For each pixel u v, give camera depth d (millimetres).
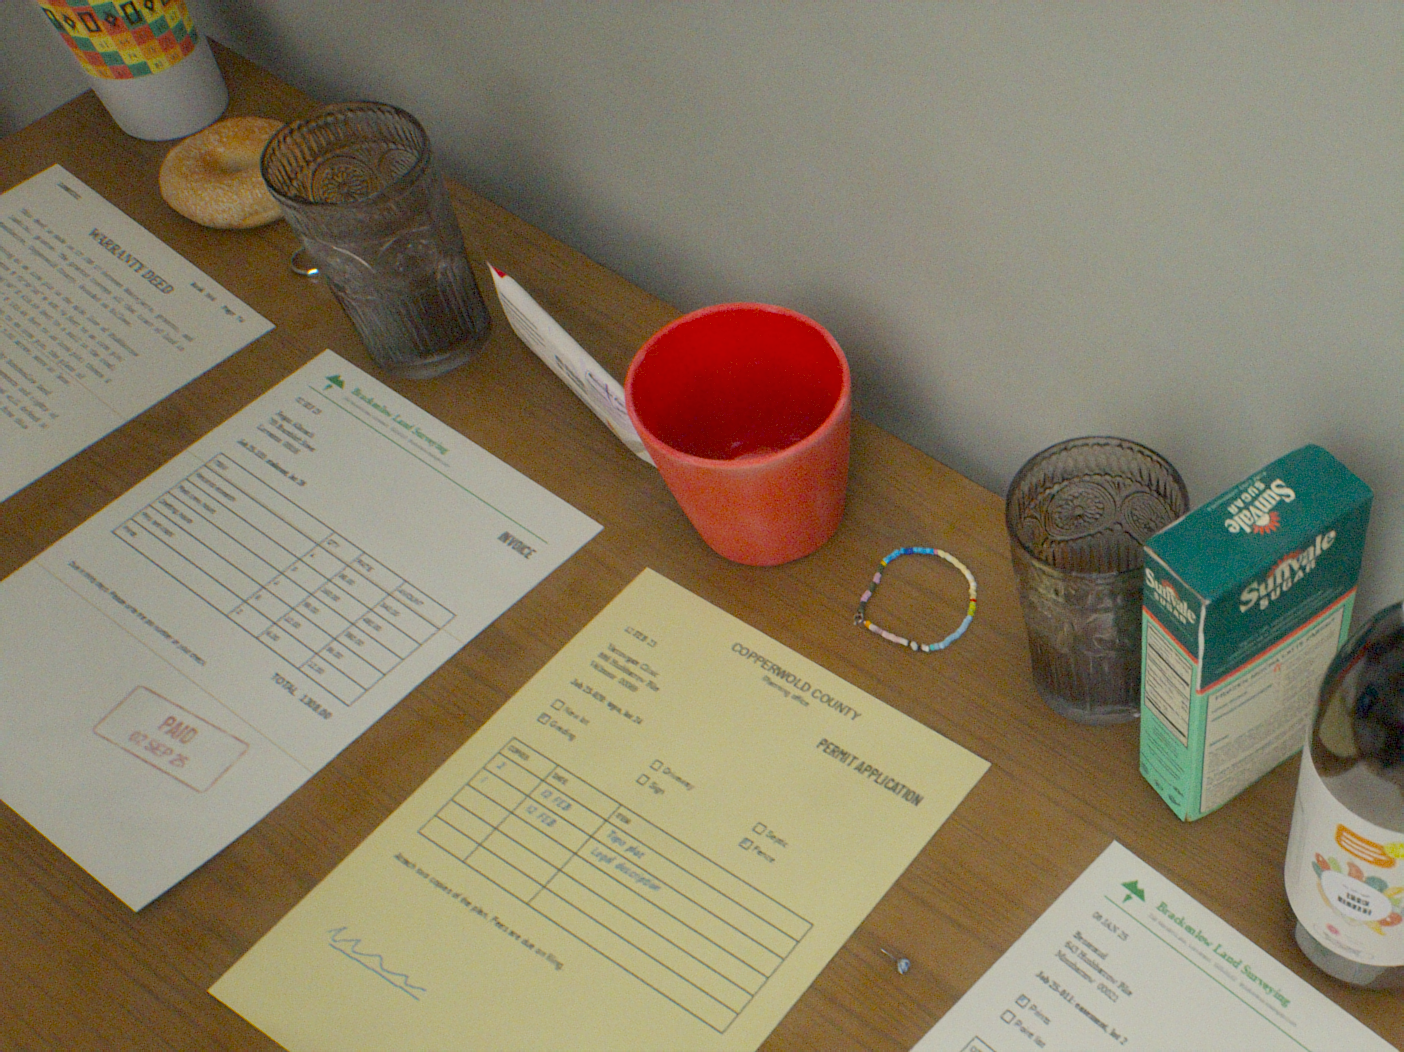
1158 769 784
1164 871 783
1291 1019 743
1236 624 681
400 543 877
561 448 916
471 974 748
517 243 1002
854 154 809
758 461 787
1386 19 573
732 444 897
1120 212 724
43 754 805
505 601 858
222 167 1011
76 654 835
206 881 770
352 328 961
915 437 964
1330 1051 736
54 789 794
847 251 872
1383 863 639
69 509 886
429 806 793
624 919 763
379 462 907
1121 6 641
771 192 876
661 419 843
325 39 1059
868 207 833
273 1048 728
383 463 906
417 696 827
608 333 963
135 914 761
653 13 827
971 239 801
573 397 936
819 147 822
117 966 747
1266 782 810
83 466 902
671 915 765
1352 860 648
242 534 878
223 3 1111
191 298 971
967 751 815
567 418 927
